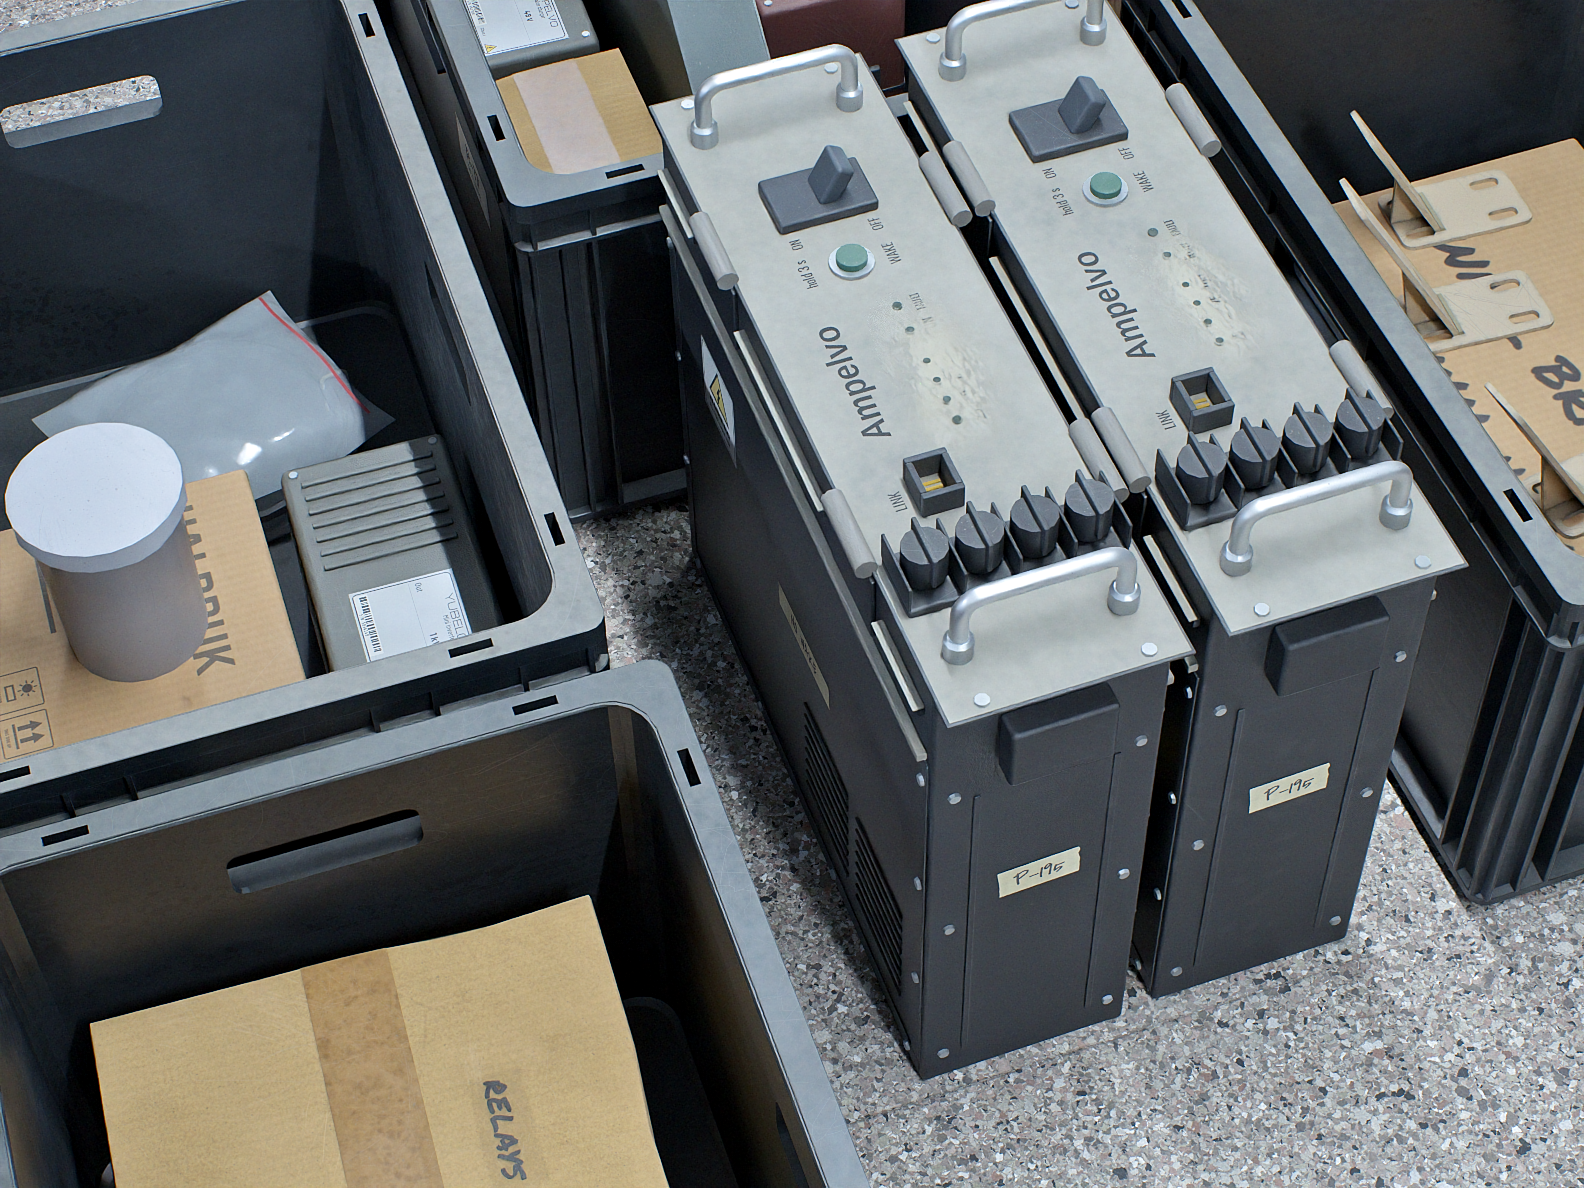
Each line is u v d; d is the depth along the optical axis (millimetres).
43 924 1492
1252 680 1506
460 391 1778
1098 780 1523
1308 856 1676
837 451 1509
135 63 1875
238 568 1807
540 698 1506
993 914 1594
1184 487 1464
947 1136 1697
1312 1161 1682
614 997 1540
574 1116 1498
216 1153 1488
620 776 1556
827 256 1599
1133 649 1424
